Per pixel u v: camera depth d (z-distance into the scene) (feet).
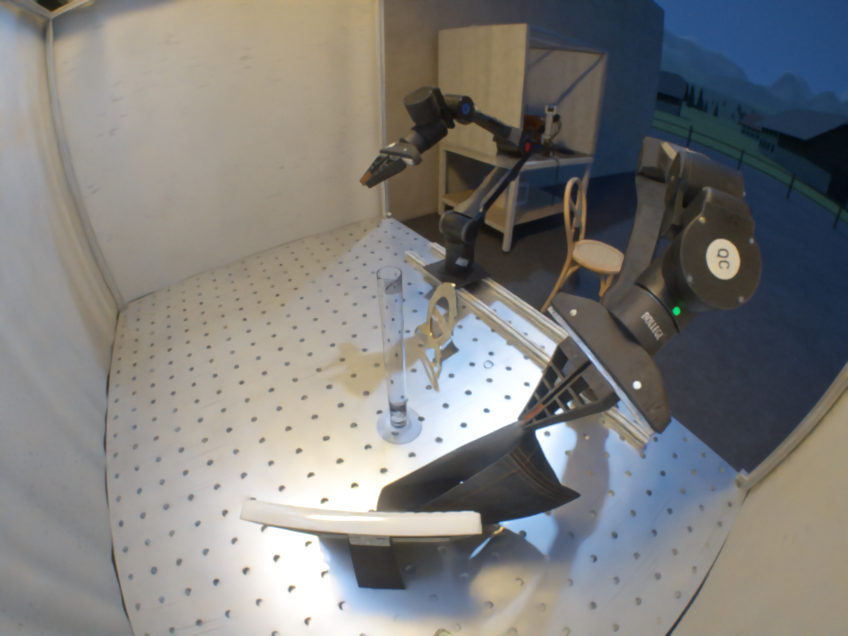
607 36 11.725
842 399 0.746
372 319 2.655
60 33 1.127
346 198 3.822
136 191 2.426
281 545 1.341
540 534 1.391
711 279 0.508
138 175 2.367
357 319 2.655
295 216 3.593
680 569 1.100
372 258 3.377
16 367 0.919
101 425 1.673
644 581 1.106
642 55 13.881
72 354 1.577
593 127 9.156
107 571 0.954
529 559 1.298
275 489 1.575
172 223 2.818
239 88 2.528
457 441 1.836
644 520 1.361
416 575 1.267
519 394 2.083
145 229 2.653
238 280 3.117
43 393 1.104
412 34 7.848
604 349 0.787
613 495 1.515
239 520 1.414
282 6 2.253
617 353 0.757
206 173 2.772
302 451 1.768
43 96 1.284
